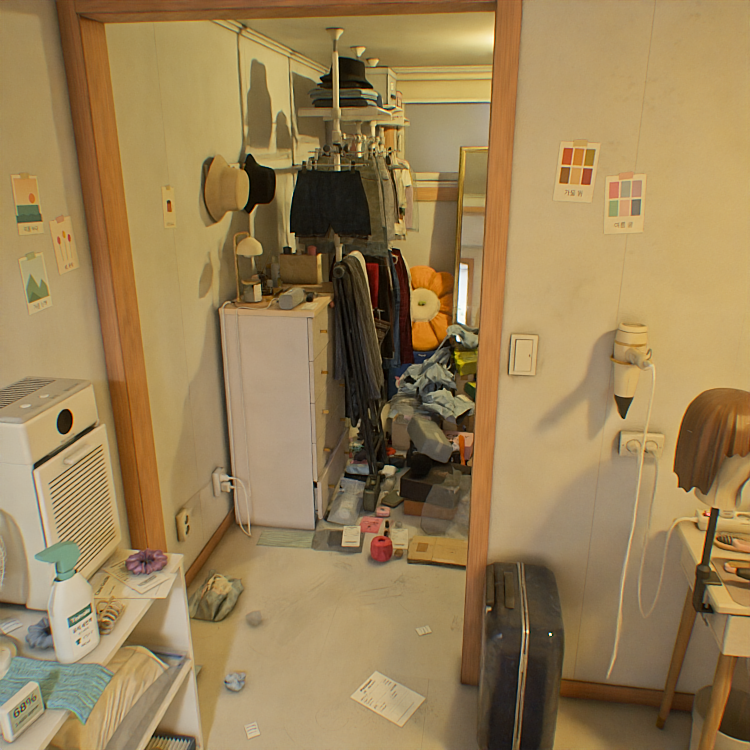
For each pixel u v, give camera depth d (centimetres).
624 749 205.4
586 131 169.3
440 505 327.7
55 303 185.1
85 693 133.1
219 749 205.4
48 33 176.4
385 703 222.3
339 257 350.0
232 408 309.2
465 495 356.5
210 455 300.5
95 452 164.2
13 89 164.5
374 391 334.2
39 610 157.7
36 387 157.9
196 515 288.4
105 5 176.8
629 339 174.2
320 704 222.1
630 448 189.6
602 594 211.6
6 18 160.9
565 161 172.3
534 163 173.7
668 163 168.8
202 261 281.1
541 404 194.5
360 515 336.9
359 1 166.9
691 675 216.0
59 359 188.1
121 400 215.1
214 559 300.7
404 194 422.5
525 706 184.2
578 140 170.2
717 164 167.1
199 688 228.7
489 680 183.8
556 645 176.9
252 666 238.4
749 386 183.5
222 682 231.2
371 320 353.9
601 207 174.6
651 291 179.4
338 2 167.8
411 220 466.9
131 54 217.5
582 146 170.5
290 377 299.5
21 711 123.2
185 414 272.2
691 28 158.6
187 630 185.7
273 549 308.3
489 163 174.4
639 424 191.8
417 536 315.4
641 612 198.8
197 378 282.1
